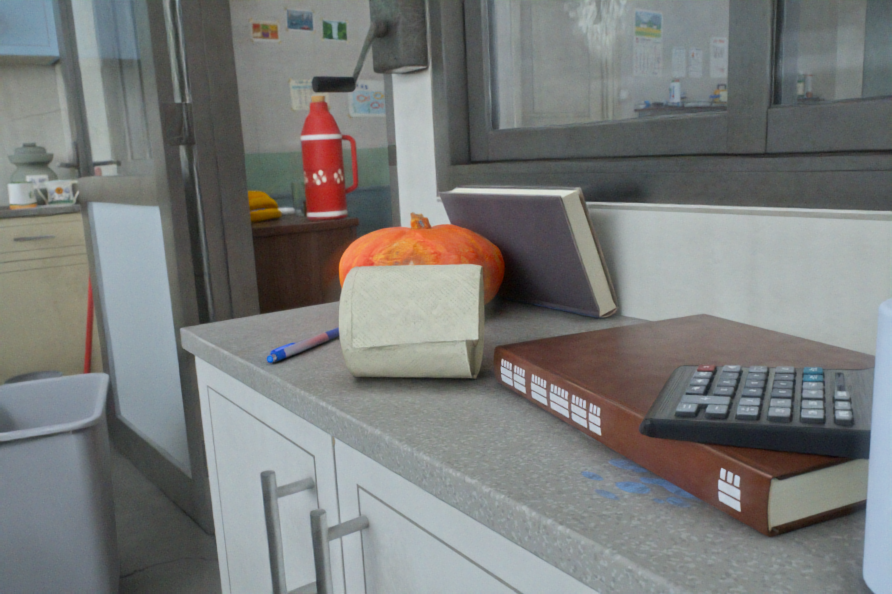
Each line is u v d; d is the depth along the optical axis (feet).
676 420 1.292
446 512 1.585
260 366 2.282
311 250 7.353
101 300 8.507
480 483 1.408
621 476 1.405
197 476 6.754
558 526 1.238
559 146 3.023
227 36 6.266
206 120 6.256
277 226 7.112
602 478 1.401
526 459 1.503
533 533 1.290
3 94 10.366
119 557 6.495
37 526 4.985
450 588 1.618
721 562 1.104
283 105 12.641
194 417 6.565
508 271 2.967
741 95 2.243
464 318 1.911
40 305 9.658
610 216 2.704
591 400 1.569
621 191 2.649
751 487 1.175
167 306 6.853
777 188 2.178
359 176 13.615
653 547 1.154
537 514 1.280
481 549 1.499
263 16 12.260
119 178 7.186
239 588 2.894
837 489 1.219
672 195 2.477
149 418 7.884
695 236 2.426
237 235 6.529
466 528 1.532
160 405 7.504
